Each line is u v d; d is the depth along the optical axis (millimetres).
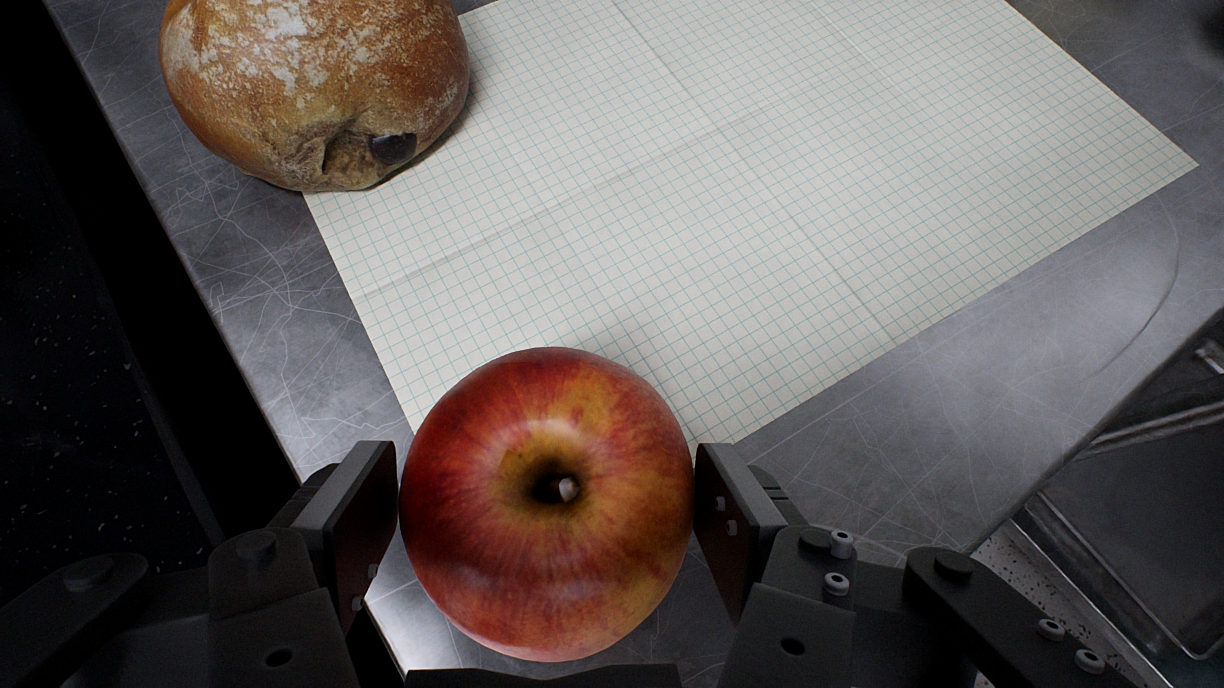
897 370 190
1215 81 237
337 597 96
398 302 198
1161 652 752
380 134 199
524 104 231
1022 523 812
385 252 205
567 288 200
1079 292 200
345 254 205
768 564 86
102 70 238
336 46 177
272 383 187
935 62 240
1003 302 199
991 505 174
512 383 120
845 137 225
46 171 220
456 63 205
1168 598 775
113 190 269
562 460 117
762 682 58
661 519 113
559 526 109
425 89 196
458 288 200
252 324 195
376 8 180
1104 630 781
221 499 180
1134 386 188
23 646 65
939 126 227
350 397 186
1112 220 212
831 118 229
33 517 172
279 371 189
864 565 95
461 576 108
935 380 188
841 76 237
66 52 341
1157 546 800
